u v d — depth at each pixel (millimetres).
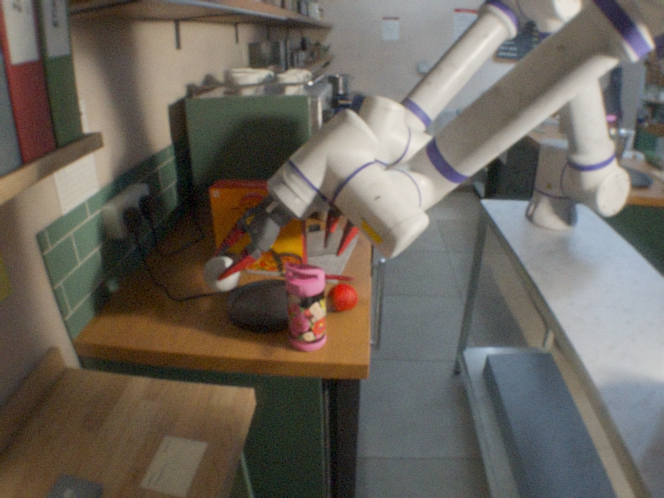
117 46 960
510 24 1053
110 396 738
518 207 1623
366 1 3633
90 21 832
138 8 773
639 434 651
